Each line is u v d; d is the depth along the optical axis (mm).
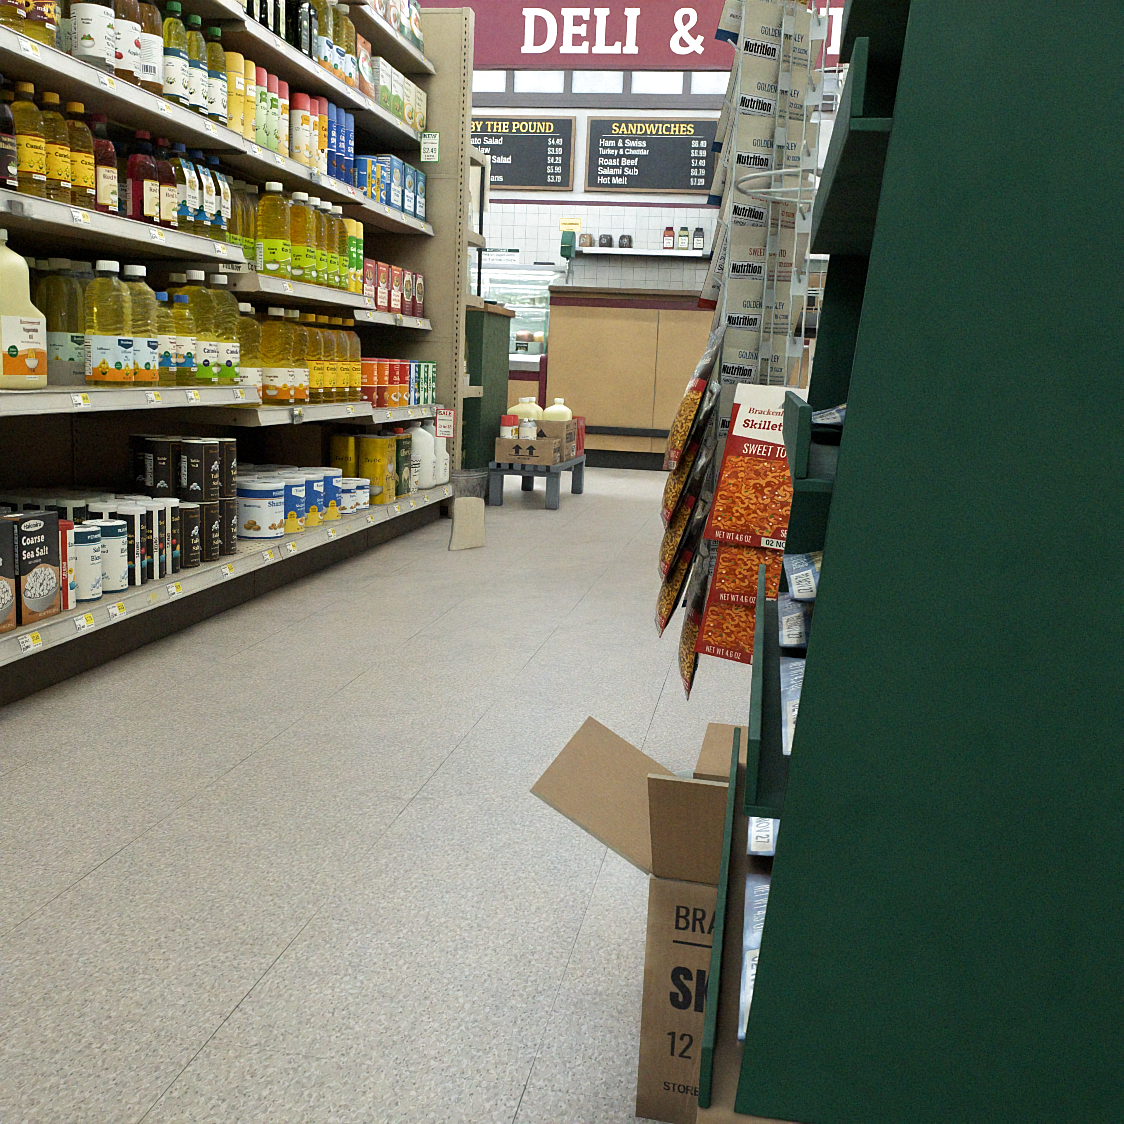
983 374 348
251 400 3024
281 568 3334
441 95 4690
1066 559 353
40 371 2193
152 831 1615
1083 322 342
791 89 1727
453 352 4836
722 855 554
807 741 374
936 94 339
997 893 371
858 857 377
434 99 4697
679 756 2030
